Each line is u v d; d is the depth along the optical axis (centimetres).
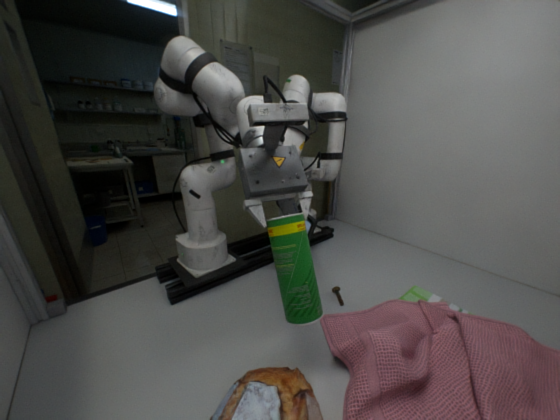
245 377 34.6
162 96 50.5
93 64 327.5
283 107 33.1
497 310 56.4
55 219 139.2
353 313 54.6
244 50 172.2
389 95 83.4
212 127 62.8
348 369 40.8
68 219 159.9
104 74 337.4
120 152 301.2
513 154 62.4
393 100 82.8
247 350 45.3
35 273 135.7
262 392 30.6
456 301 59.3
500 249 68.9
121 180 387.4
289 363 42.8
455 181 73.8
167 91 49.9
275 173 39.3
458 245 77.1
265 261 73.6
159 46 367.1
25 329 47.5
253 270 71.1
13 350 41.0
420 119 77.6
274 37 184.1
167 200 397.8
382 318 51.6
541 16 53.9
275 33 183.6
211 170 59.0
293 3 185.7
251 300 58.8
